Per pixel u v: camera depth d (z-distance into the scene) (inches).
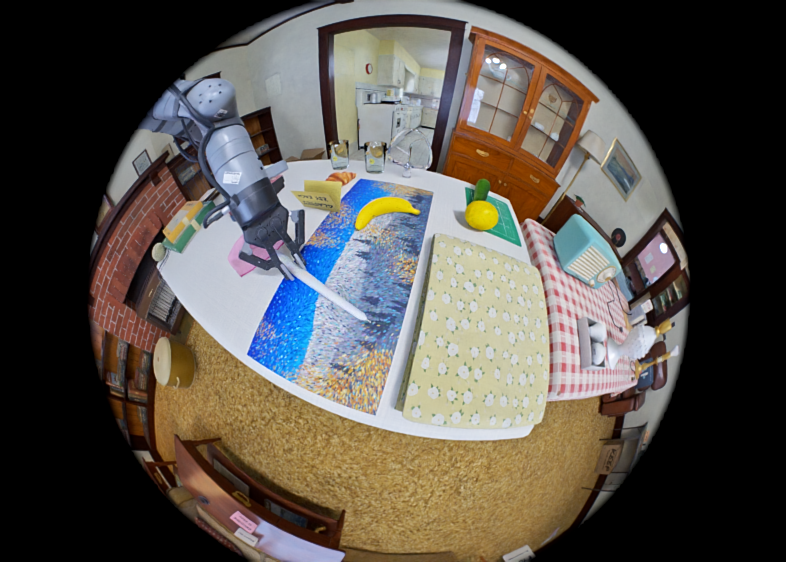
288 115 45.01
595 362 7.38
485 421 6.52
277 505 11.54
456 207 16.65
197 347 31.38
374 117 72.78
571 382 8.19
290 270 10.87
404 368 9.22
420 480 23.02
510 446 25.52
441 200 17.03
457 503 18.17
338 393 8.22
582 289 13.21
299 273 10.68
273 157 68.13
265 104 35.44
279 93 31.66
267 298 10.61
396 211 14.79
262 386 30.78
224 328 9.18
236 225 14.43
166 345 18.11
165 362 15.76
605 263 9.07
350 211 14.93
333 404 8.05
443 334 9.16
